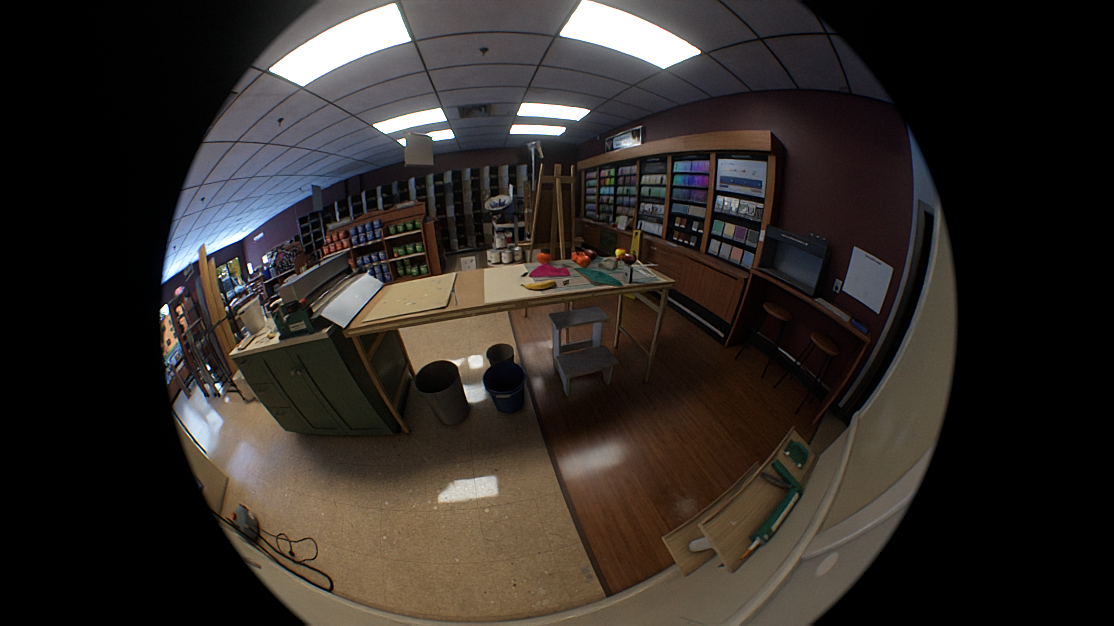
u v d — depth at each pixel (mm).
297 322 585
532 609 377
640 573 515
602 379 1703
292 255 2538
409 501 774
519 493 934
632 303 2876
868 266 555
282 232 3253
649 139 2822
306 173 1972
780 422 1078
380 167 4123
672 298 2716
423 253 3598
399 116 1872
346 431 923
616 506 859
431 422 1283
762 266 1529
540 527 771
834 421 834
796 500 274
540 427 1323
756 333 1793
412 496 806
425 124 2491
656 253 2815
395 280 3646
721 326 2008
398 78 1001
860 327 591
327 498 556
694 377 1656
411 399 1434
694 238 2478
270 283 2402
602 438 1246
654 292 3057
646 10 425
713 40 503
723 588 148
